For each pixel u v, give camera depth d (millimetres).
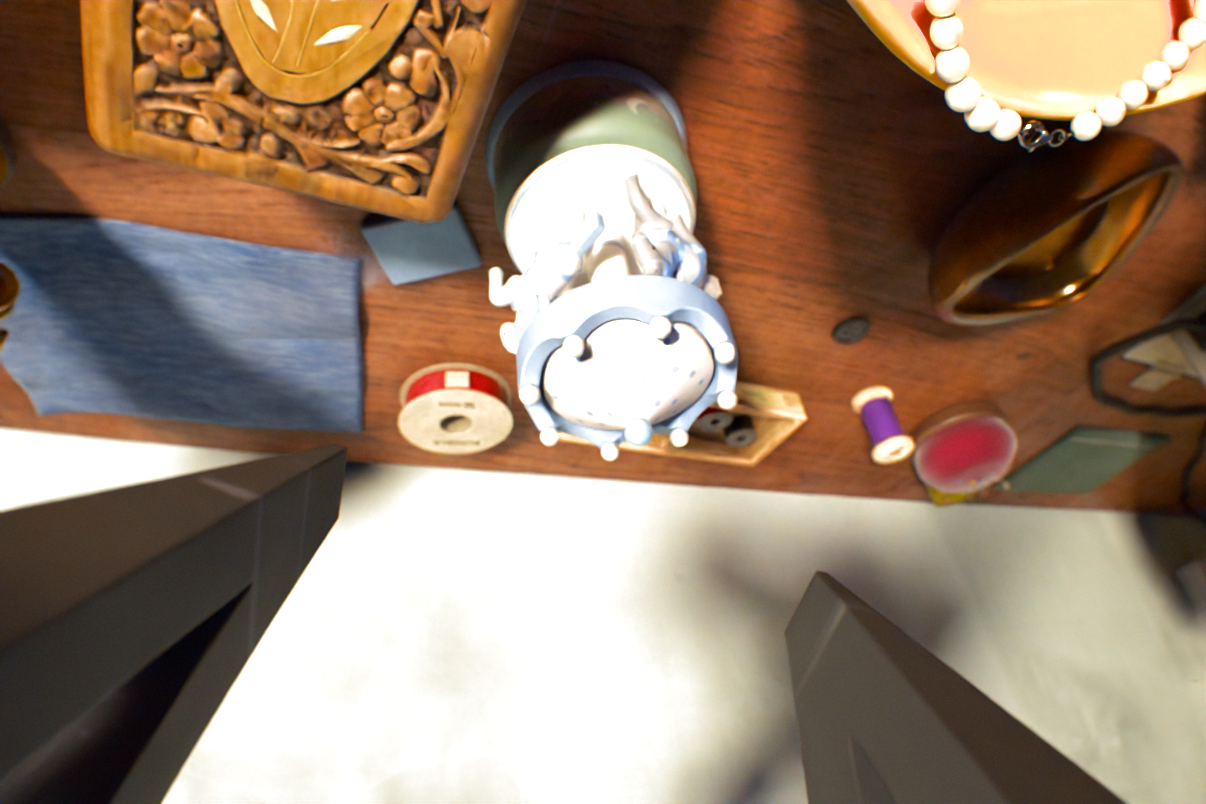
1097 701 537
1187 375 476
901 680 61
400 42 159
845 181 291
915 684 59
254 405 361
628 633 431
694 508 510
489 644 396
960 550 587
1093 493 639
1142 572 671
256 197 259
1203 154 296
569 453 446
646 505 496
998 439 440
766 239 313
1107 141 247
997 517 634
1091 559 651
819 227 311
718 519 512
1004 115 114
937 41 105
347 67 161
